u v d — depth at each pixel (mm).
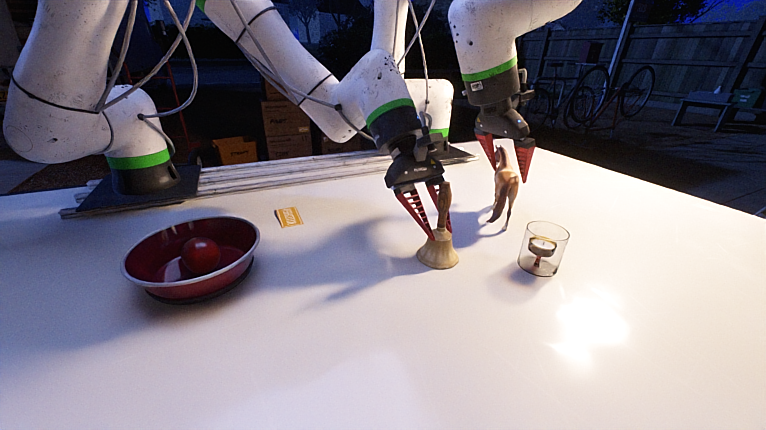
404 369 396
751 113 6267
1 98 3902
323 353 415
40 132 554
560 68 9656
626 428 336
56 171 3085
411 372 393
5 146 3836
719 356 419
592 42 5521
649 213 802
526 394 369
